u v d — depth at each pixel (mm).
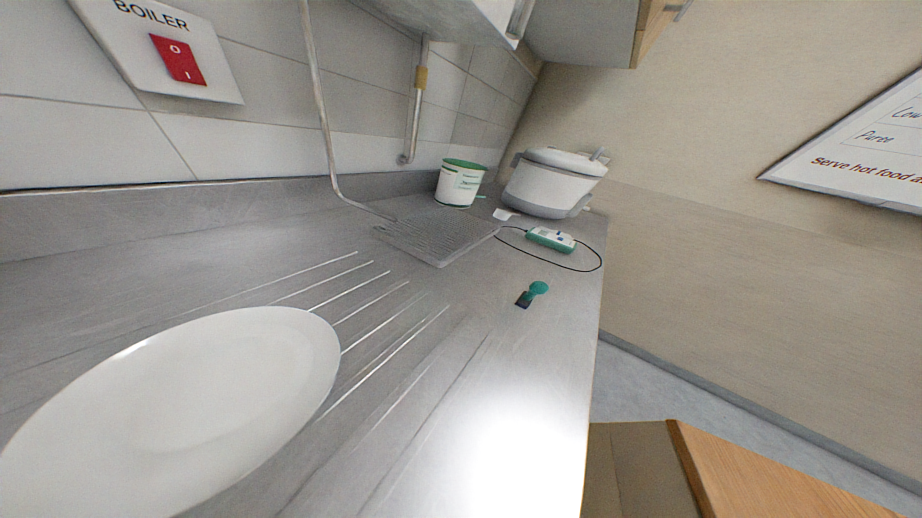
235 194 326
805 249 689
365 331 233
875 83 492
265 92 286
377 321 247
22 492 108
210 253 287
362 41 328
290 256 313
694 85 621
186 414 149
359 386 188
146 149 244
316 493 133
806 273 718
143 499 113
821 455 985
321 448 151
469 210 646
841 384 839
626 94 700
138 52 193
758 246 741
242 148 305
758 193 674
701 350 1049
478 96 608
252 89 275
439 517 135
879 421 843
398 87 417
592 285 415
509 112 794
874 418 846
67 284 213
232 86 247
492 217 633
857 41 476
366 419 169
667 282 955
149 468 124
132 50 191
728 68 578
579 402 215
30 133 192
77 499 110
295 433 144
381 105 415
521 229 569
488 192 885
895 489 922
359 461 149
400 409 180
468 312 289
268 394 167
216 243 305
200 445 138
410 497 140
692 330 1017
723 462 282
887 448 880
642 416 973
